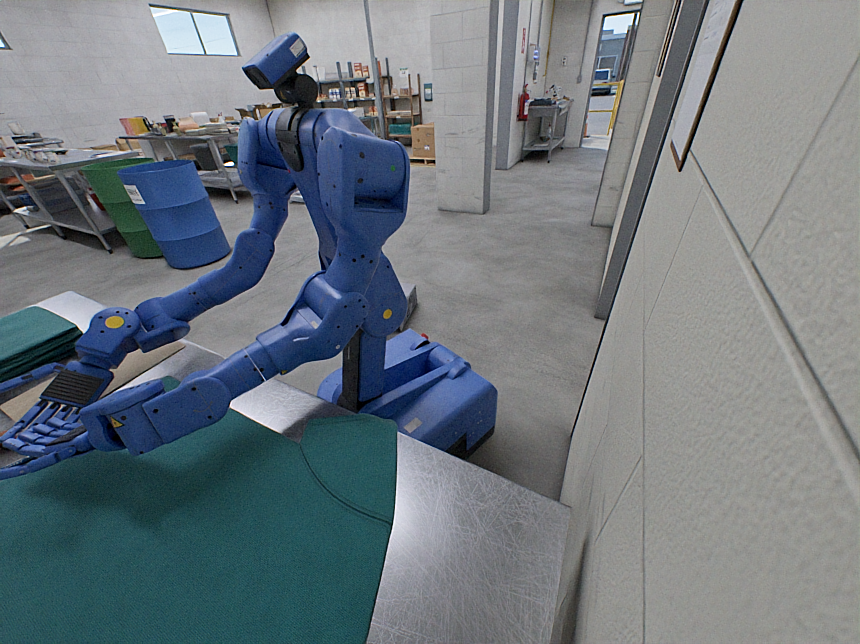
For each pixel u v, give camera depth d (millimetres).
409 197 4717
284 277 2897
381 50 7804
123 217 3162
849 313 115
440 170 3903
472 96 3334
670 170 591
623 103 2833
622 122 2903
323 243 867
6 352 811
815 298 134
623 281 924
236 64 8161
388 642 394
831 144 150
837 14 173
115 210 3125
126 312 748
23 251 3804
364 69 7893
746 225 217
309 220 4134
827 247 135
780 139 200
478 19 2984
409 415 1151
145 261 3365
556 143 6202
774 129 212
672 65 1400
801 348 135
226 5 7697
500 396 1677
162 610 427
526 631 395
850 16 161
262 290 2728
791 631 107
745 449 156
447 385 1255
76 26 5782
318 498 532
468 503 517
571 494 876
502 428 1524
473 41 3088
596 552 412
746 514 143
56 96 5757
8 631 420
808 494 113
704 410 209
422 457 585
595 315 2155
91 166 3165
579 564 507
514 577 437
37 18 5404
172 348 880
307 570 453
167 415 512
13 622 427
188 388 526
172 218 2887
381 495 530
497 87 7123
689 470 209
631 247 942
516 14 4587
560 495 1264
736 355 187
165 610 427
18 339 856
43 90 5618
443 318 2258
